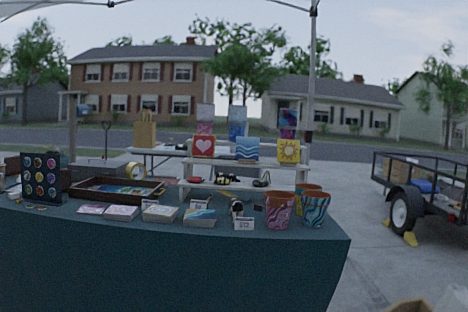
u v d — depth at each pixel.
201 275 0.978
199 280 0.982
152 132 3.017
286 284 0.981
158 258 0.969
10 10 1.867
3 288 1.037
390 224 3.171
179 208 1.199
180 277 0.982
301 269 0.969
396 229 2.957
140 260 0.972
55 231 0.962
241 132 1.445
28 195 1.091
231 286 0.985
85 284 1.003
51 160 1.060
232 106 1.421
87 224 0.954
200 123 1.434
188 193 1.433
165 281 0.987
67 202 1.131
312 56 1.867
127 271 0.983
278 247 0.956
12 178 1.400
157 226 0.989
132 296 1.006
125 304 1.016
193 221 1.006
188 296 0.997
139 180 1.436
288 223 1.096
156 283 0.989
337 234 0.995
